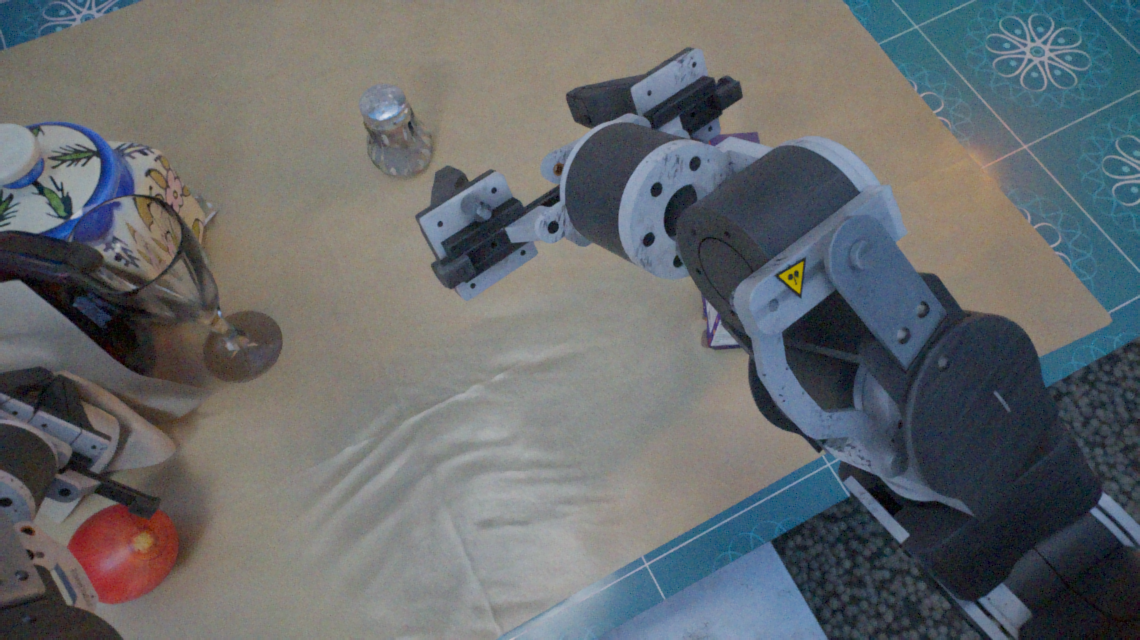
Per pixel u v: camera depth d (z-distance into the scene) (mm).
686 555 593
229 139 751
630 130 318
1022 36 782
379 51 791
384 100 661
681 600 840
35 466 420
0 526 350
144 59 792
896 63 772
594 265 691
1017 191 712
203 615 583
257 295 685
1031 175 719
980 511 273
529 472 619
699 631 827
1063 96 752
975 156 728
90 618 348
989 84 760
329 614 581
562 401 642
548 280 686
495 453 626
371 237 706
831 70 769
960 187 713
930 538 301
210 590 590
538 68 779
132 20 813
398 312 677
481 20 804
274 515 610
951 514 302
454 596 584
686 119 372
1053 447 292
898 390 251
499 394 645
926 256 687
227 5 819
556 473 619
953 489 266
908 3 802
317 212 717
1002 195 710
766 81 765
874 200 242
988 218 701
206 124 759
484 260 341
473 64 782
